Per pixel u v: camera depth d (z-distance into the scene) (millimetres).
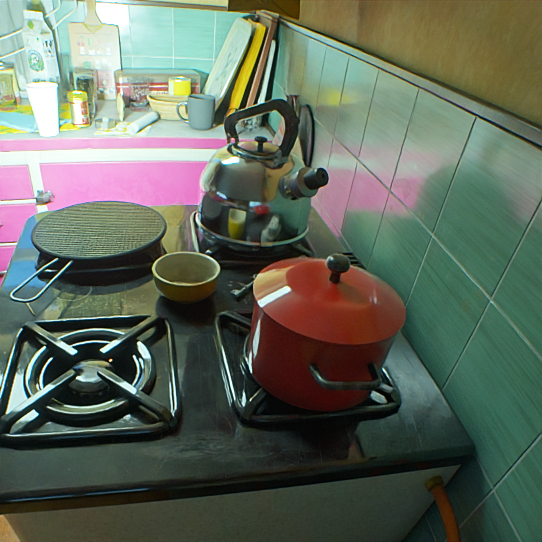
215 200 663
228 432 481
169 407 499
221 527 534
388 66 616
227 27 1457
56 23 1385
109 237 689
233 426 487
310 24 956
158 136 1233
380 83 656
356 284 447
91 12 1362
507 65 415
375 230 728
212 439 473
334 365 430
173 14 1411
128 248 667
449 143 507
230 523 530
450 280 538
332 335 409
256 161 633
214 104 1256
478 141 457
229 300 646
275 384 476
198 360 554
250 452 465
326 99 883
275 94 1275
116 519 481
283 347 438
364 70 704
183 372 538
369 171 729
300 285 438
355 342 409
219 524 528
